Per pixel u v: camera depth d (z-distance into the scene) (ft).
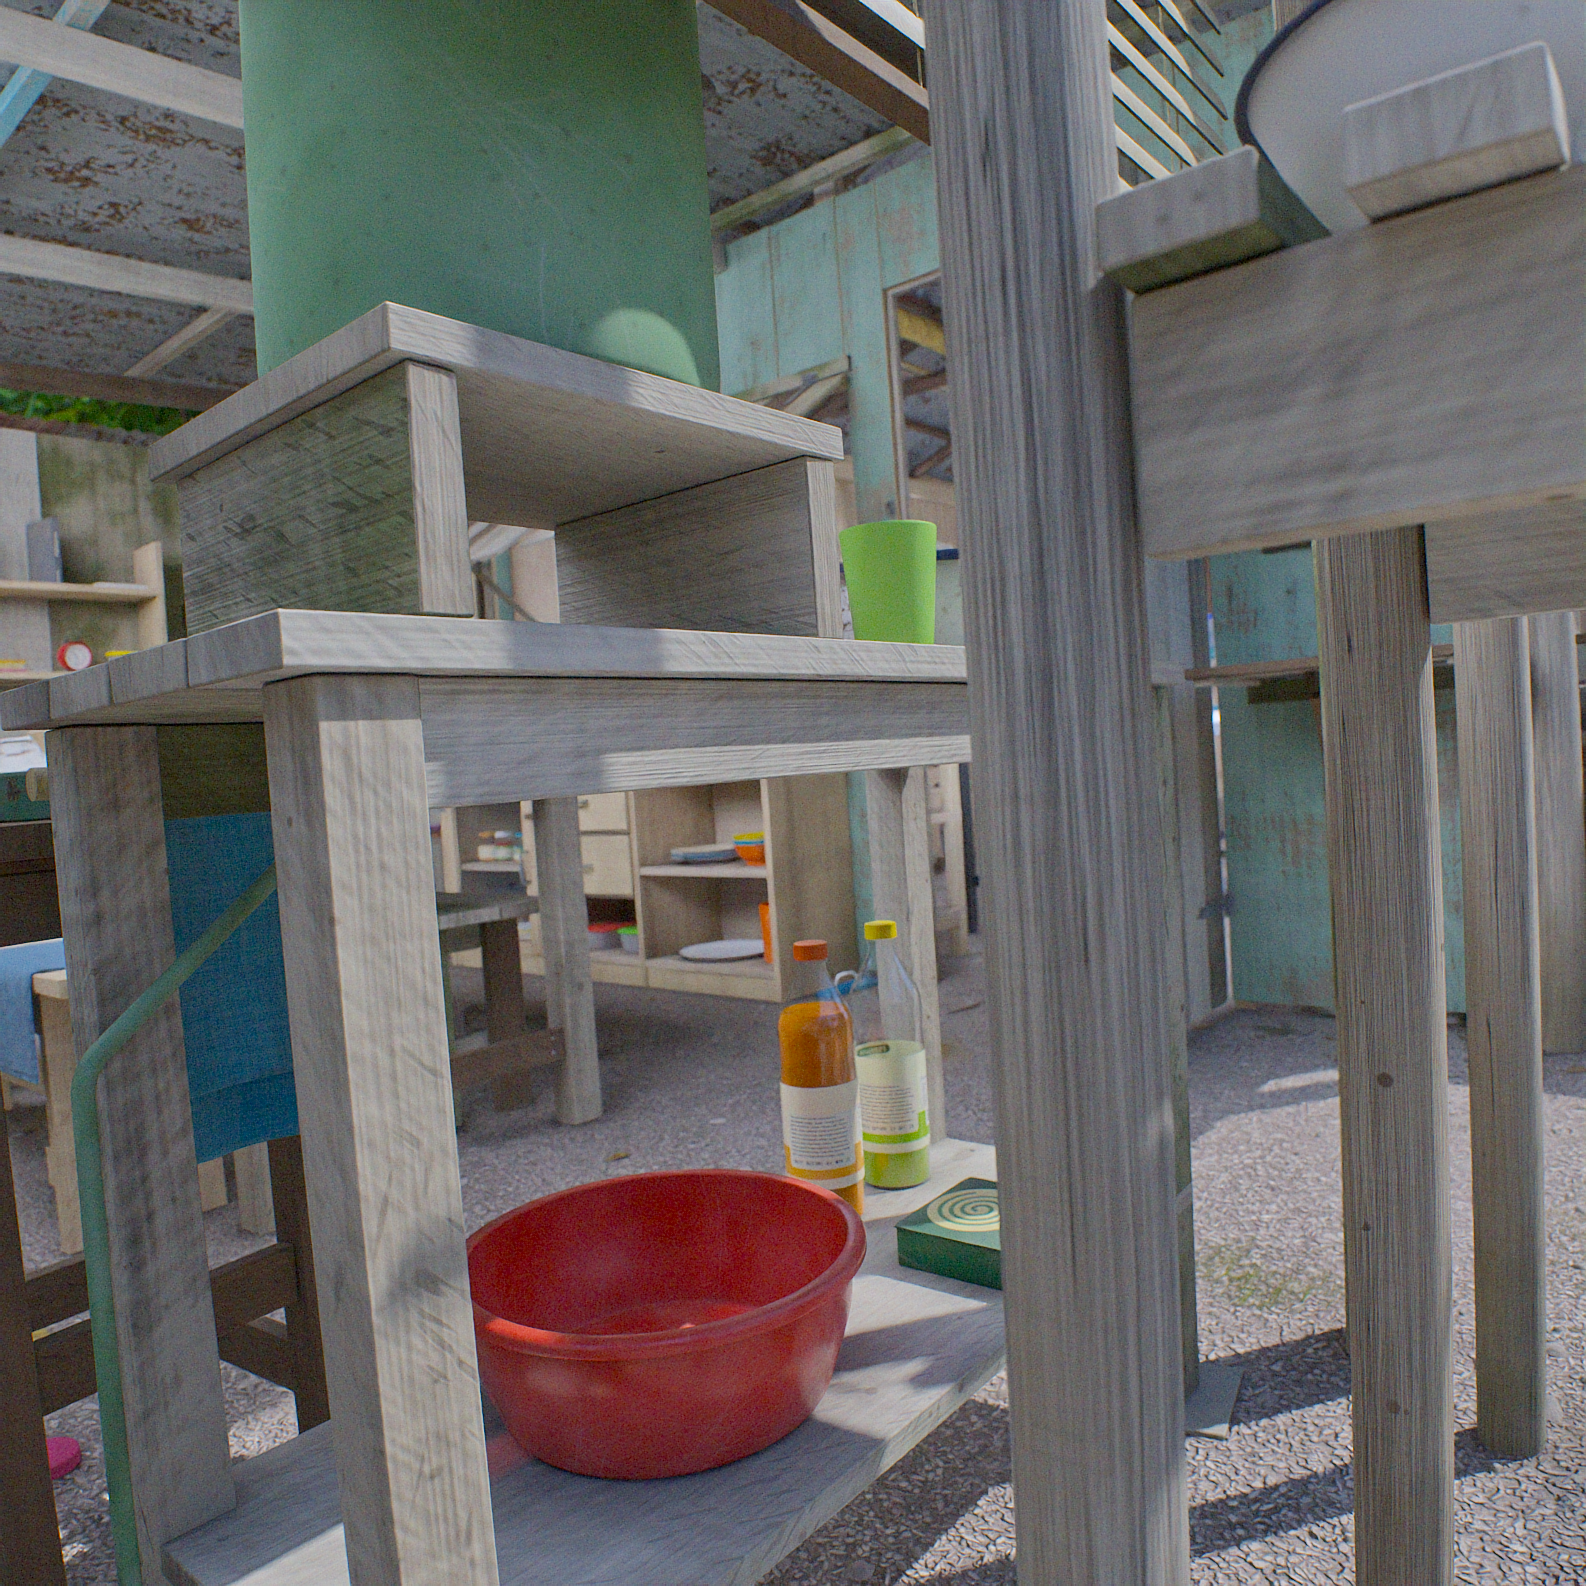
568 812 7.575
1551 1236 4.916
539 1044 7.403
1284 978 9.203
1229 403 1.113
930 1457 3.714
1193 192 1.055
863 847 11.825
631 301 2.068
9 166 9.478
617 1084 8.507
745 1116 7.536
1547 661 7.476
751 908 12.812
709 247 2.339
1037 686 1.194
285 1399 4.299
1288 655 9.007
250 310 12.033
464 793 1.820
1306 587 8.881
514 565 15.274
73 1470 3.866
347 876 1.631
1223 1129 6.640
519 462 2.344
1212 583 9.349
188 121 9.172
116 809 2.311
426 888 1.727
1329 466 1.059
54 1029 5.782
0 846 2.633
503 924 8.017
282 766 1.678
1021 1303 1.269
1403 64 1.124
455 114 1.925
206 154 9.646
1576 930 7.519
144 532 14.573
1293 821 9.074
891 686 2.717
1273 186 1.059
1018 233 1.169
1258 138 1.379
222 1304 3.104
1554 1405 3.661
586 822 12.565
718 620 2.618
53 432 18.236
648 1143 7.112
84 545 14.023
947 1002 10.547
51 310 12.514
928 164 10.746
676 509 2.680
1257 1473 3.493
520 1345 2.382
